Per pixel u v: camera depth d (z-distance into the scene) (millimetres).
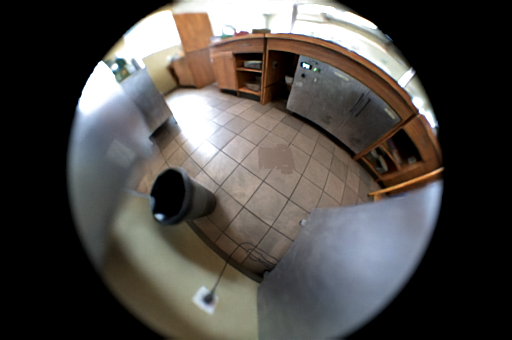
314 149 879
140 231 181
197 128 993
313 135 963
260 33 370
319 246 259
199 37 638
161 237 255
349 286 66
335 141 956
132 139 55
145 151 74
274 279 293
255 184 730
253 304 198
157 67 1009
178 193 475
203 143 891
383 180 581
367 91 298
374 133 459
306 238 367
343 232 204
